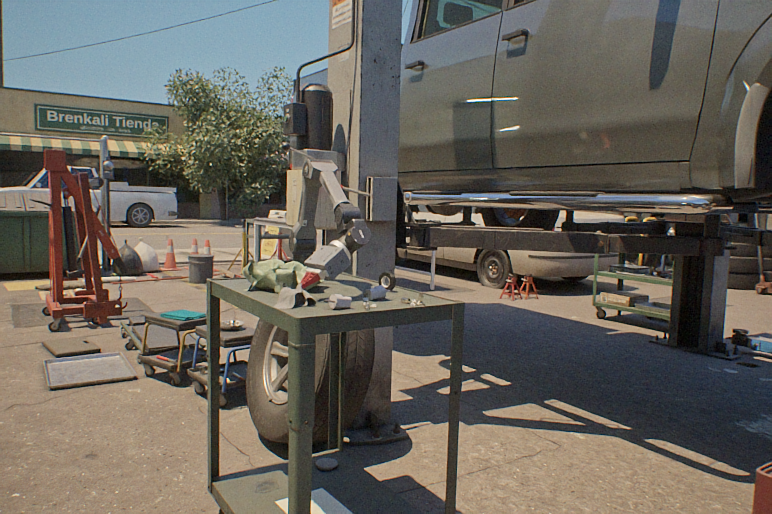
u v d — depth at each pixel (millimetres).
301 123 2674
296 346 1360
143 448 2615
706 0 2147
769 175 2210
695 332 4701
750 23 2015
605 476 2468
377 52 2711
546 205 2684
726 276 4582
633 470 2532
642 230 4603
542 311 6219
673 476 2485
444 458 2598
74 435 2734
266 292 1732
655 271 9355
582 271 7326
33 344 4324
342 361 2217
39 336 4566
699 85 2164
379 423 2913
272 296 1666
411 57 3692
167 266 8714
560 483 2395
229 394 3356
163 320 3518
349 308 1516
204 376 3295
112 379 3500
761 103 1974
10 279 7412
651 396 3527
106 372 3697
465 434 2873
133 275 8075
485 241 2720
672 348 4744
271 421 2562
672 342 4766
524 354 4427
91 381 3432
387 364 2906
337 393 2247
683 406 3365
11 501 2141
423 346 4585
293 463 1398
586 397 3476
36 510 2085
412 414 3122
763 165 2171
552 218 4954
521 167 3082
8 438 2681
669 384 3776
